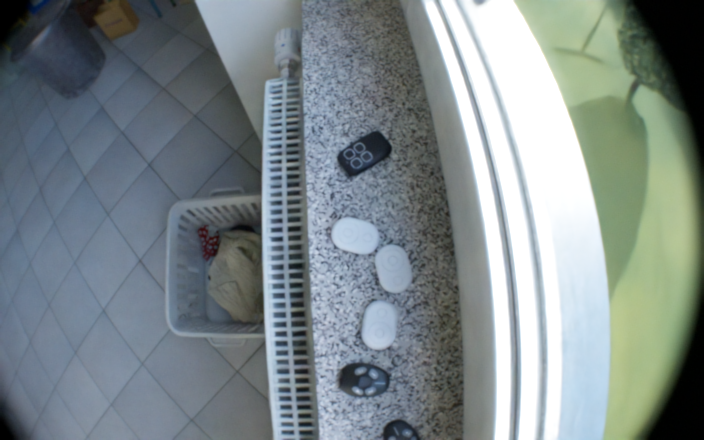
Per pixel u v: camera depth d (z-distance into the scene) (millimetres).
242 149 1337
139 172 1344
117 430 1074
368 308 362
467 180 277
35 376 1128
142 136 1389
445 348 356
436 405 340
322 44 462
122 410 1098
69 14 1077
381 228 392
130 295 1215
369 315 358
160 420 1089
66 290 1232
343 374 346
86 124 1445
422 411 340
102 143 1402
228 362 1144
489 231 251
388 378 343
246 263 1067
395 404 344
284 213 464
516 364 224
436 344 358
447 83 292
